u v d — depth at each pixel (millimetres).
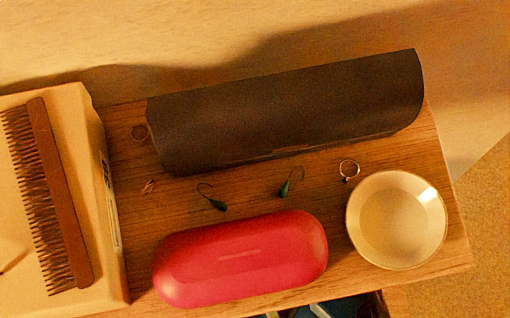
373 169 713
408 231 691
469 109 1017
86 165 603
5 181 599
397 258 679
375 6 640
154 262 638
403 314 1191
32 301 571
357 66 596
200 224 697
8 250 582
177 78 705
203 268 630
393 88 595
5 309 569
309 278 637
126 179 710
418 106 614
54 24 556
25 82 644
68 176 600
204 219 698
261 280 629
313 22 646
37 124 608
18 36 562
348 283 681
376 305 1146
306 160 715
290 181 709
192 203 703
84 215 591
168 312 673
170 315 672
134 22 579
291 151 663
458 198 2118
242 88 590
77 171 601
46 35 570
